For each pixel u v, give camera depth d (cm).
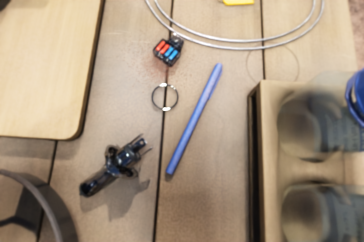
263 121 22.5
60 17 28.7
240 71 28.7
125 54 29.4
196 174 25.6
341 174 21.2
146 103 27.7
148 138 26.6
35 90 26.2
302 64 29.0
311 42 29.8
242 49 29.3
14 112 25.5
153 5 31.3
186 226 24.2
